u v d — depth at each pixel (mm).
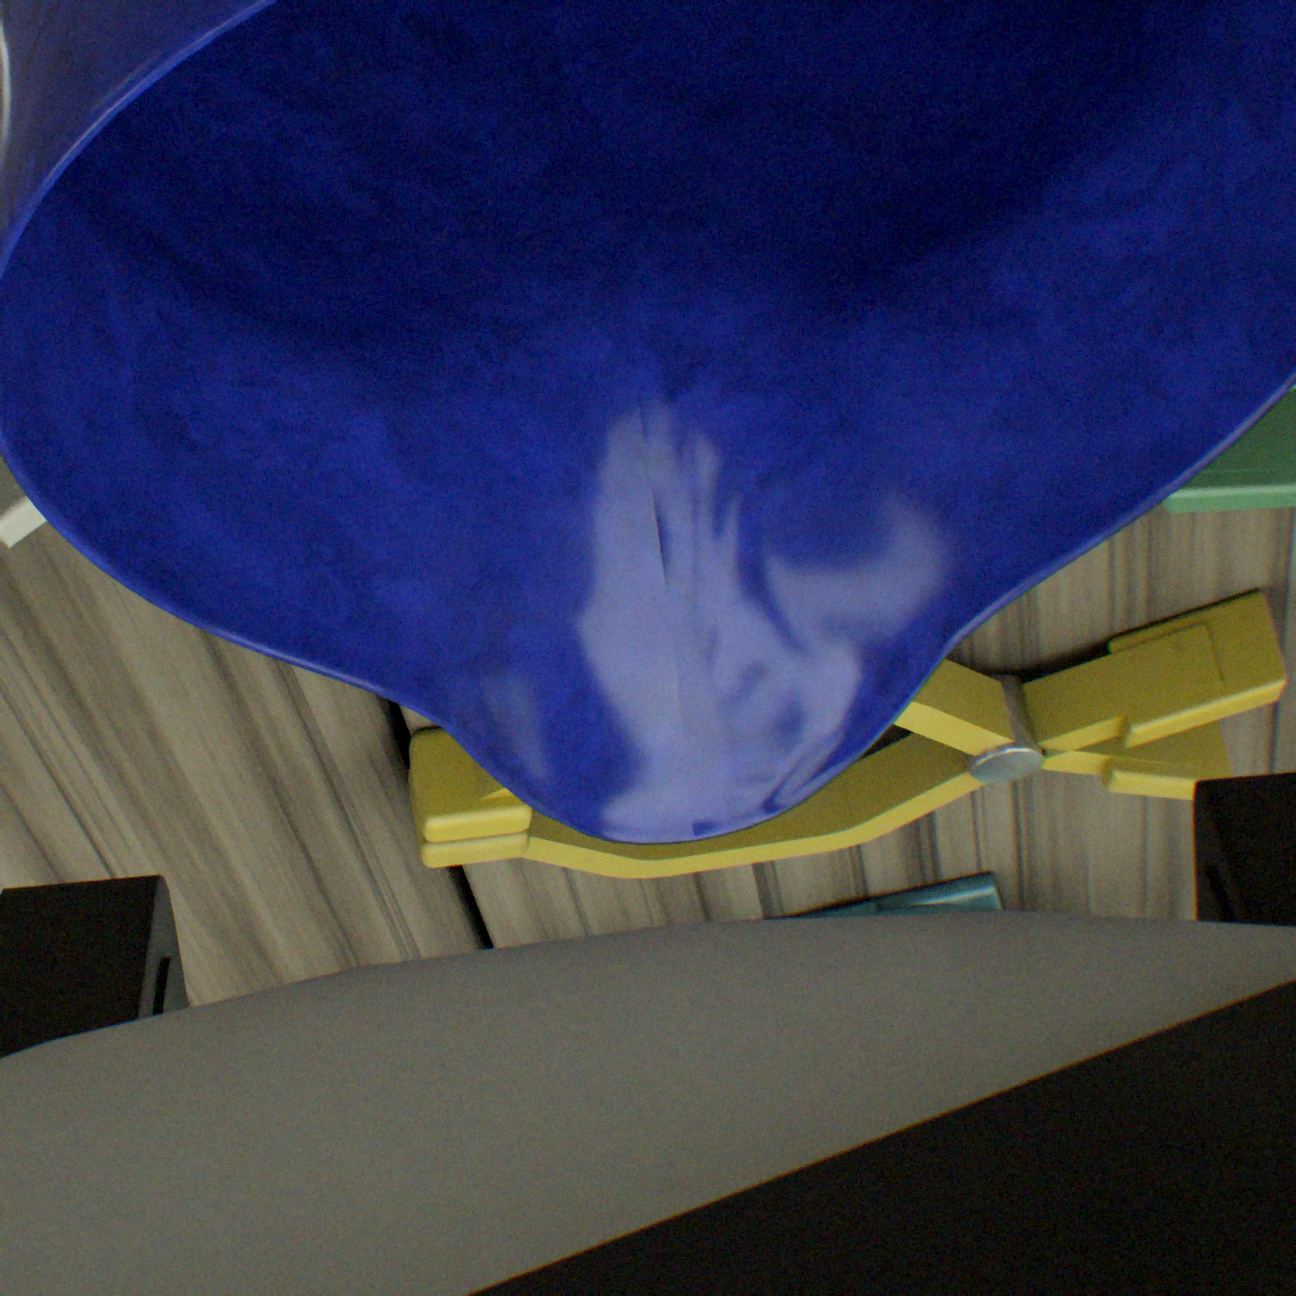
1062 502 285
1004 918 66
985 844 653
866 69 313
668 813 313
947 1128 53
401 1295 55
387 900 639
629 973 64
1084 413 284
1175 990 62
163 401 280
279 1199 58
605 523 304
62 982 93
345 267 304
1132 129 283
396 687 288
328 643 285
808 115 314
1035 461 287
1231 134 273
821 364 299
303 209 308
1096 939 64
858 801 606
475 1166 58
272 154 310
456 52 323
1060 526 285
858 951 64
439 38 323
